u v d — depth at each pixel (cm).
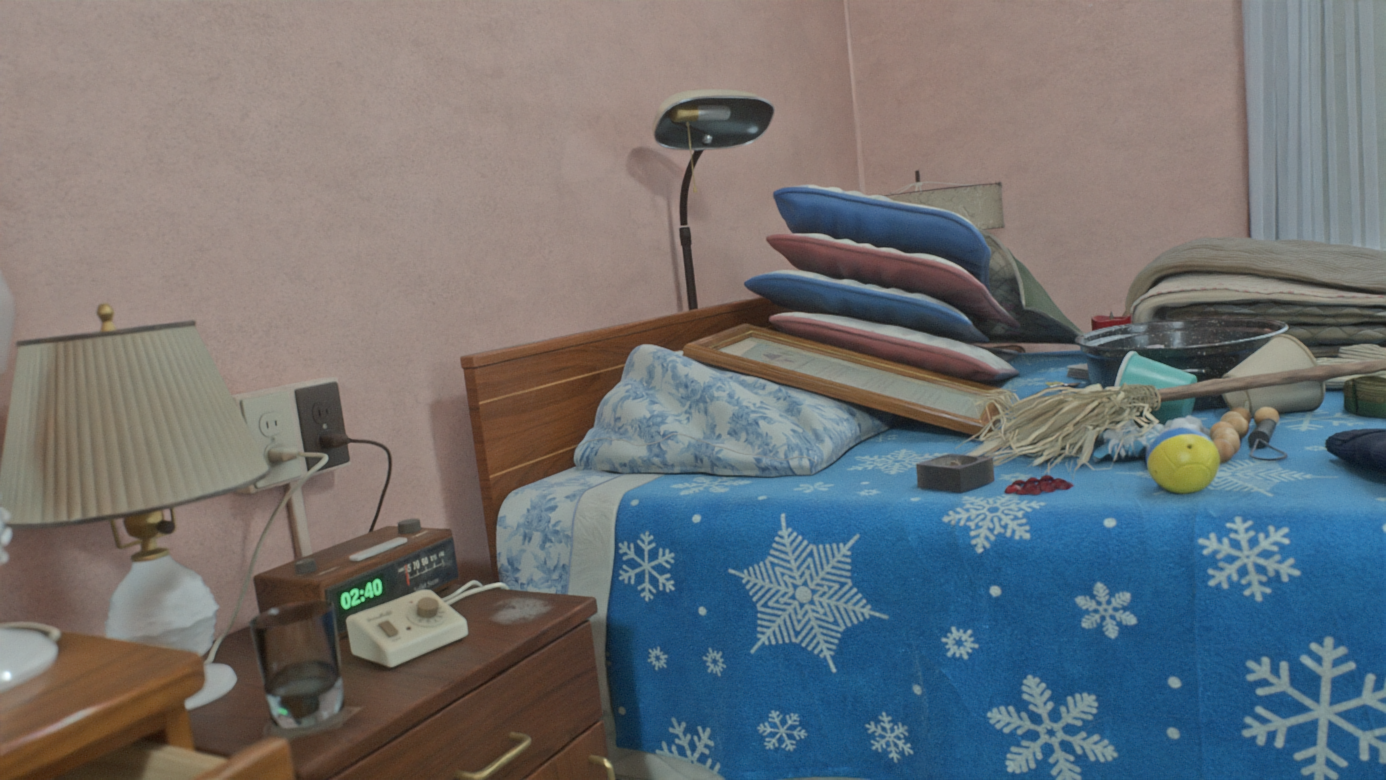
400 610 112.9
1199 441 115.0
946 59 306.6
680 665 143.9
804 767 135.5
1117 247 292.3
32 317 109.6
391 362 153.3
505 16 178.2
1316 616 103.6
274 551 134.8
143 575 102.6
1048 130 296.0
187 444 96.9
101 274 116.2
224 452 100.0
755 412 156.2
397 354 154.4
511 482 162.0
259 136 134.6
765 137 266.4
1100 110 288.4
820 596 130.7
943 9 304.6
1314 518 105.6
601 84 202.8
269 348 135.0
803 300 204.6
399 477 154.0
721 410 158.9
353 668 108.7
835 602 129.9
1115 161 288.7
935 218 197.4
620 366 189.3
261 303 134.2
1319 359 171.6
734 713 137.5
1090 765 117.0
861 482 141.1
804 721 134.2
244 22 133.2
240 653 117.4
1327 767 104.8
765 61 267.7
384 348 152.2
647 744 149.1
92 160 115.7
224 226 129.8
